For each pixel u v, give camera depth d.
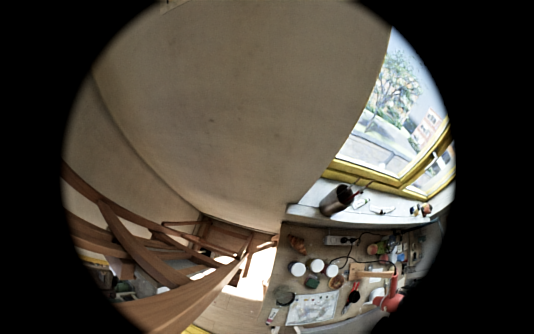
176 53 0.102
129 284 0.542
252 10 0.054
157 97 0.175
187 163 0.380
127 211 0.314
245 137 0.230
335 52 0.076
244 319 0.649
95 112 0.146
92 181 0.190
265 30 0.077
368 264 0.429
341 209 0.314
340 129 0.160
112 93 0.147
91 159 0.179
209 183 0.471
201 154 0.314
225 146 0.265
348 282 0.393
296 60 0.102
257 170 0.312
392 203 0.395
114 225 0.147
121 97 0.166
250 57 0.110
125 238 0.142
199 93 0.165
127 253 0.129
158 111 0.208
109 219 0.150
